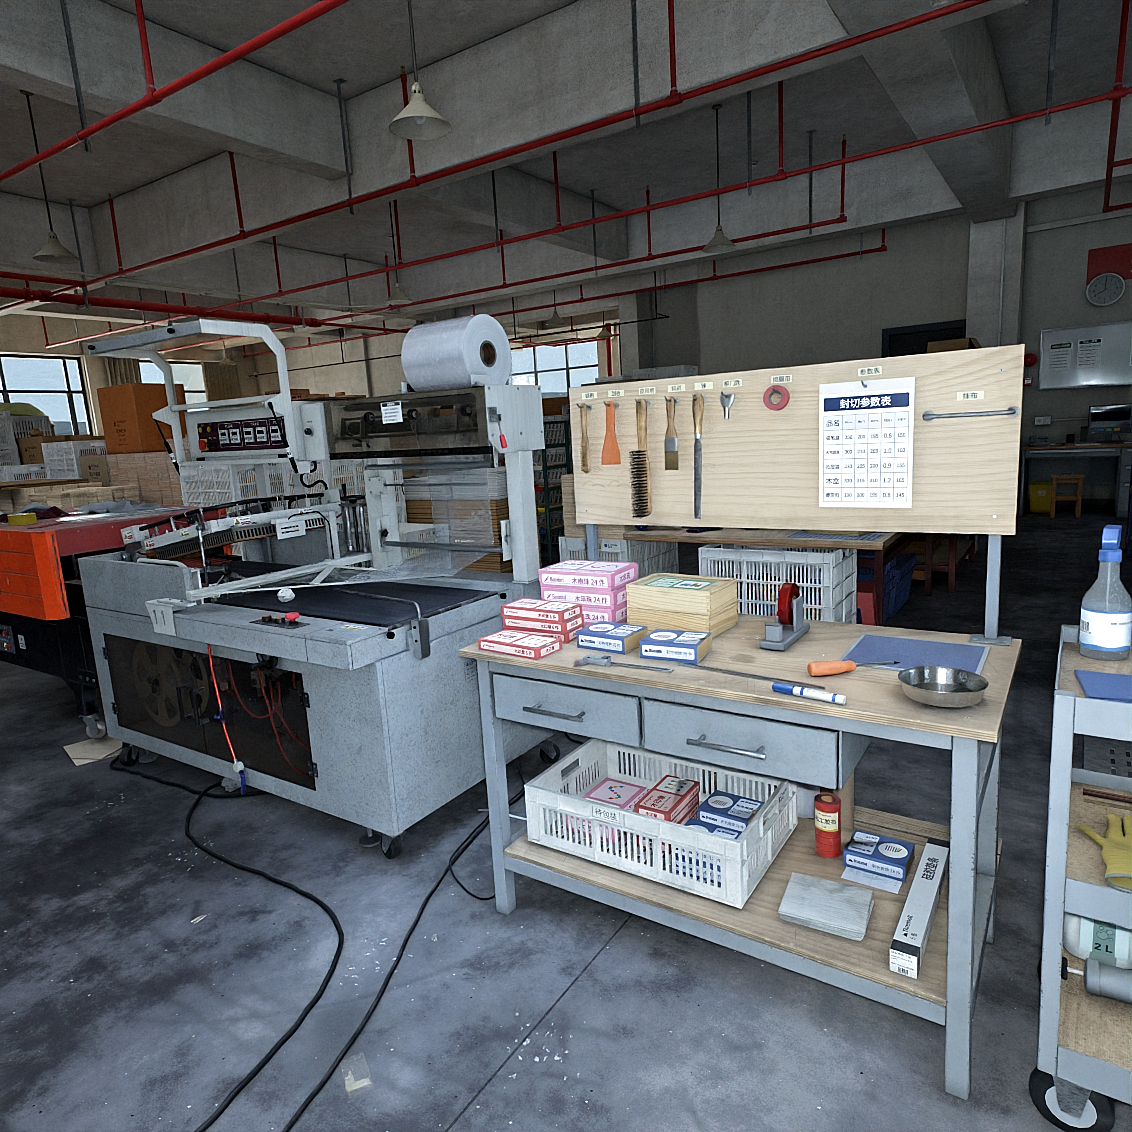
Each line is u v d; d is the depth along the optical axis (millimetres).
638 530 3877
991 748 1597
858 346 9656
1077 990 1474
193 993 1854
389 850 2354
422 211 9087
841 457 1836
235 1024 1747
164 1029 1747
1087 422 8495
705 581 2029
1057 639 4135
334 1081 1576
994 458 1690
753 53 4271
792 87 6273
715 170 8235
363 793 2309
